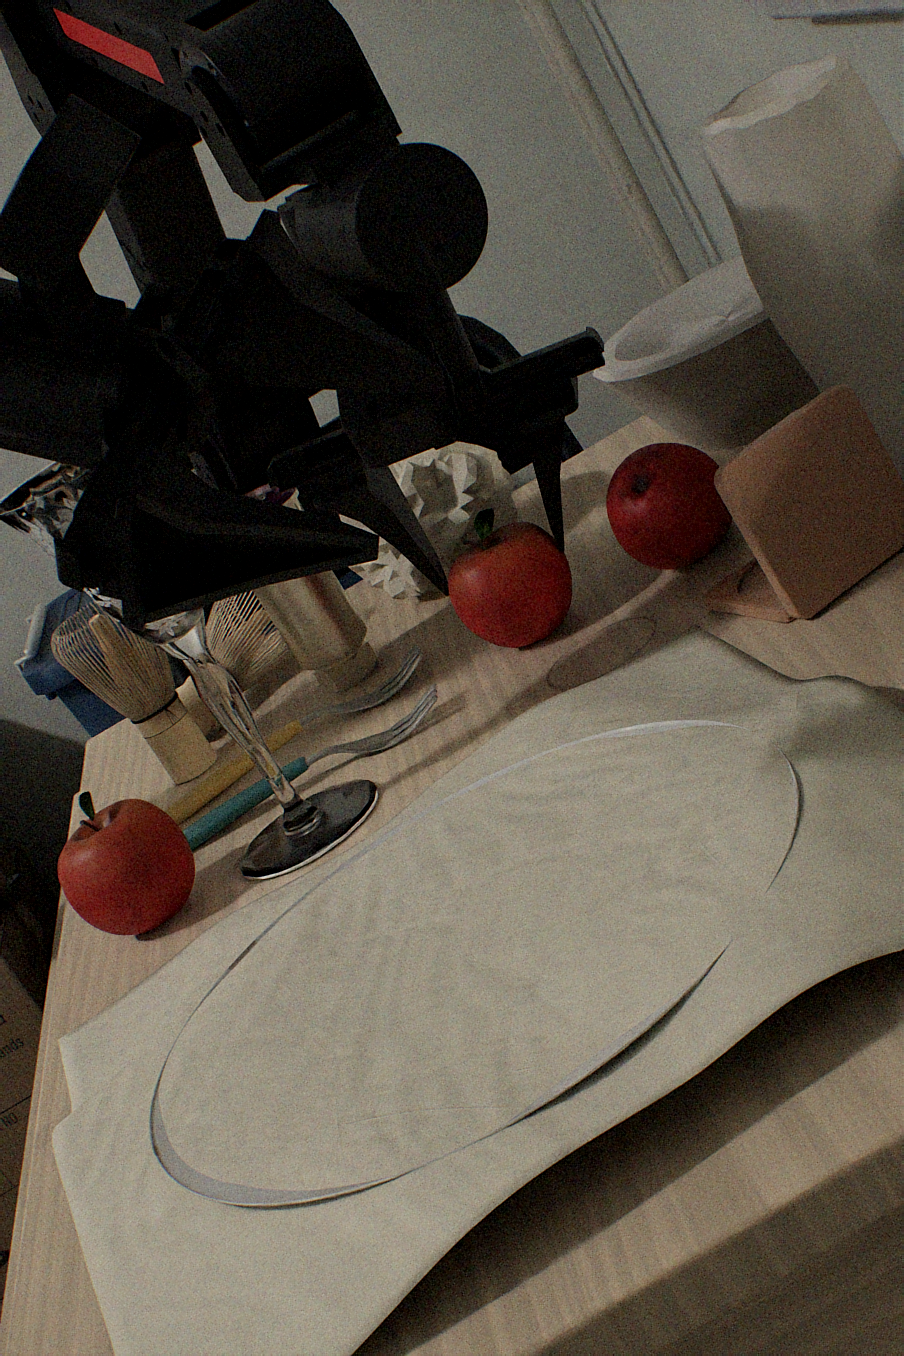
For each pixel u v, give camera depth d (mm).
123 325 680
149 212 1148
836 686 750
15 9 1046
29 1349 669
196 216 1170
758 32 1660
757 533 851
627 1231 562
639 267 2404
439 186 860
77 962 953
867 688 737
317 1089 681
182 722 1094
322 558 673
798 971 588
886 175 899
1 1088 2180
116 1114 738
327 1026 716
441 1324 568
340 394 888
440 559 1124
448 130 2314
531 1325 547
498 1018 664
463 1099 625
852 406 865
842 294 907
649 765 761
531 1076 620
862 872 631
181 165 1144
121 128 635
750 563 940
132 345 676
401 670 1066
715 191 2146
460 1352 552
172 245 1172
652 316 1174
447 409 876
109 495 637
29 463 2342
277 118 881
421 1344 564
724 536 1011
